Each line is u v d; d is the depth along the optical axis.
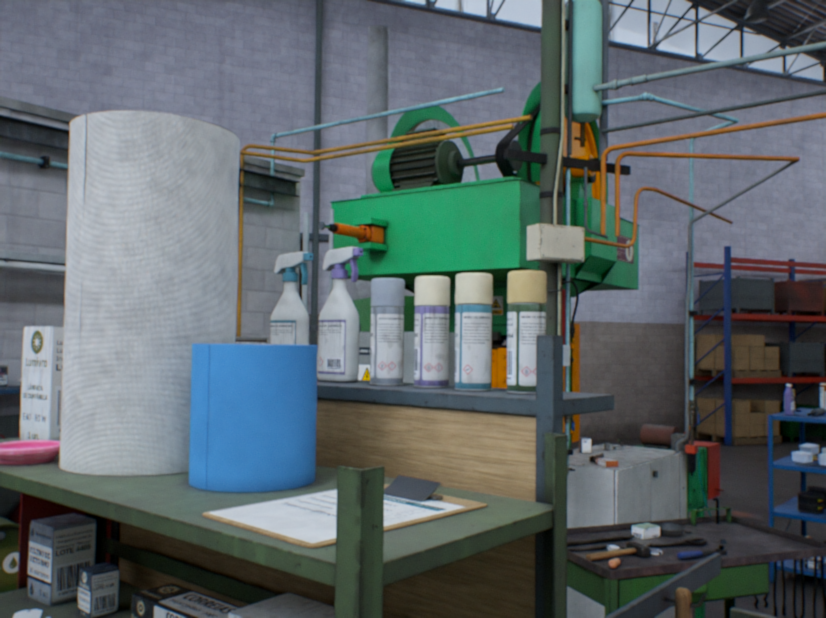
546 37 4.112
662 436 5.102
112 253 1.291
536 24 14.640
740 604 5.533
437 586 1.245
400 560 0.814
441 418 1.253
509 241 4.352
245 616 1.237
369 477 0.773
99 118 1.309
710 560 1.473
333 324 1.524
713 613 5.338
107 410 1.281
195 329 1.332
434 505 1.056
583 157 4.913
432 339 1.368
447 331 1.385
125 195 1.295
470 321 1.298
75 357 1.312
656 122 4.020
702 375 15.343
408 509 1.029
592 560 3.109
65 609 1.616
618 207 4.228
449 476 1.238
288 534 0.890
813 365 15.161
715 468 5.329
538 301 1.245
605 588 2.914
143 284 1.291
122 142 1.298
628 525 3.658
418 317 1.381
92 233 1.303
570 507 4.308
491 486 1.186
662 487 4.596
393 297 1.430
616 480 4.141
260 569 1.529
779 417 6.068
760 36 16.811
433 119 5.753
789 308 14.963
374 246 4.736
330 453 1.415
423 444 1.275
